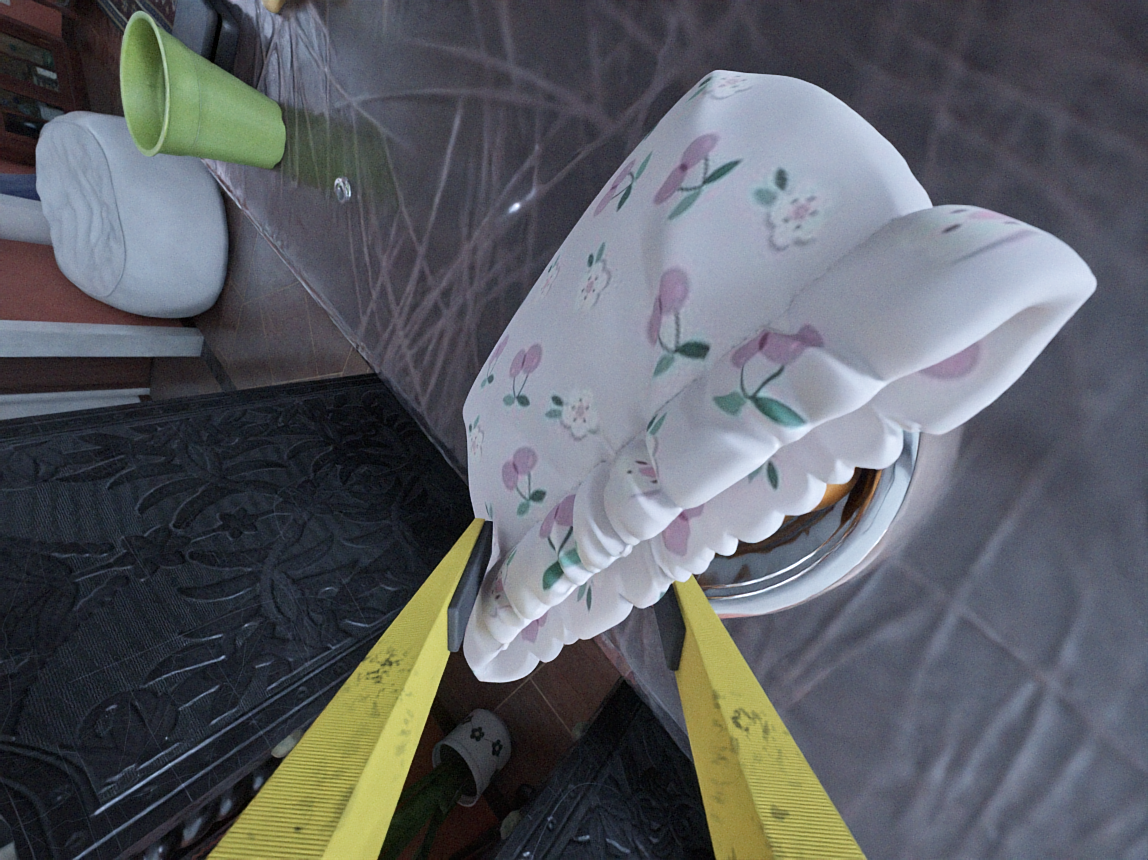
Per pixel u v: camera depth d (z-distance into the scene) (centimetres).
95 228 203.0
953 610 22.9
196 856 109.8
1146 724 19.7
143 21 39.9
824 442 5.9
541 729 150.0
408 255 41.1
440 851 144.9
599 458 8.5
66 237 207.6
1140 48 17.2
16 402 266.3
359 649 43.3
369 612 46.2
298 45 45.5
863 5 21.4
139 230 190.9
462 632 8.3
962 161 20.4
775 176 7.0
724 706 6.0
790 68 23.4
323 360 189.8
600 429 8.6
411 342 42.6
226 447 52.5
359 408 67.6
